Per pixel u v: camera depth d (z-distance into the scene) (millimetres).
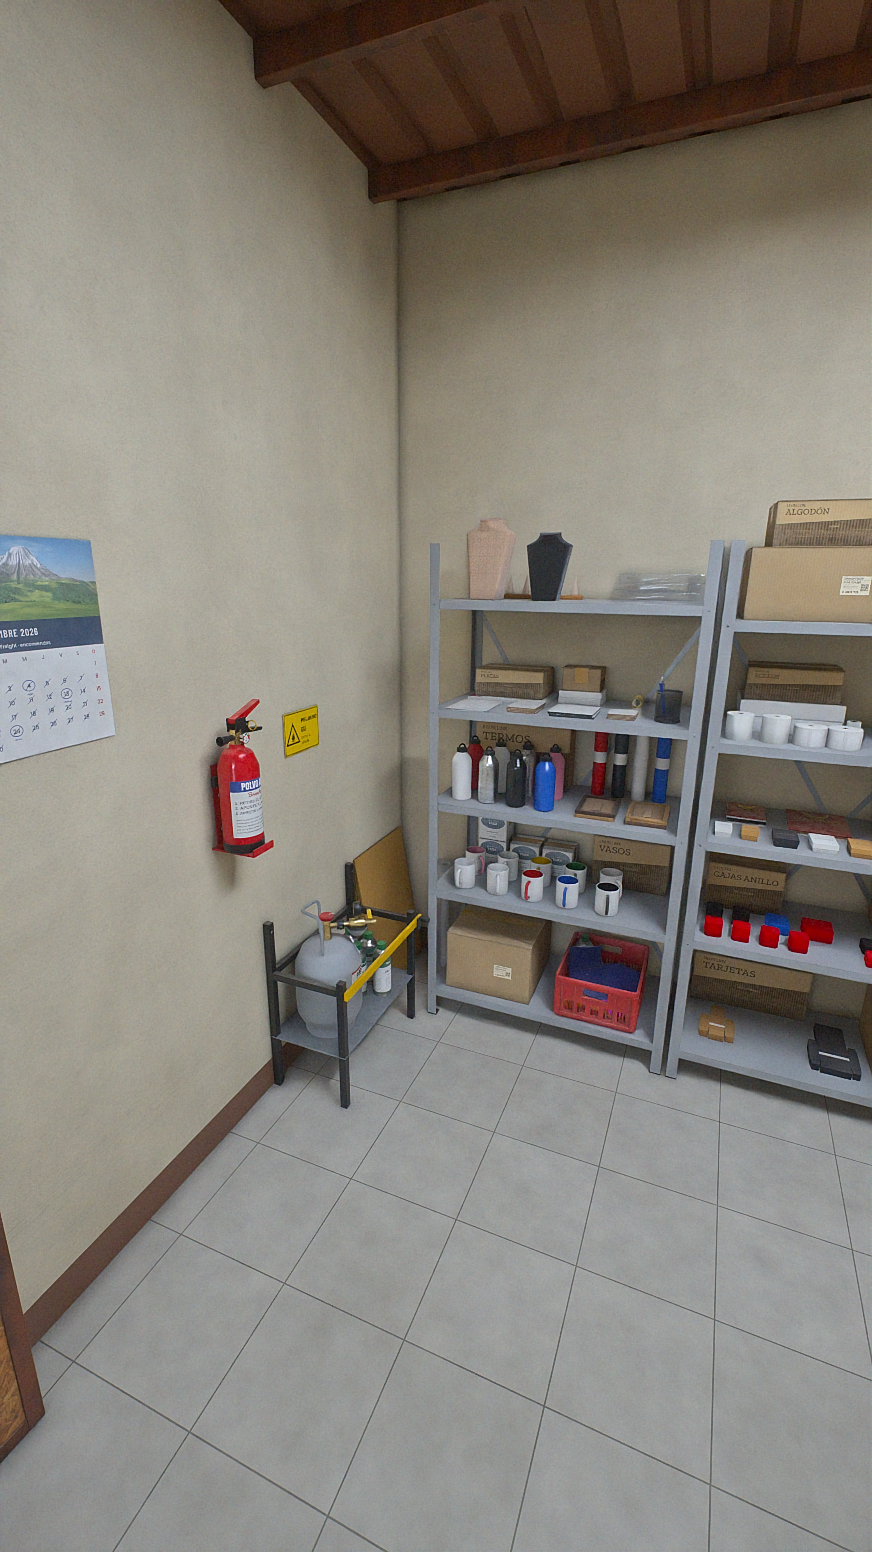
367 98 1887
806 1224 1839
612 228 2178
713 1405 1433
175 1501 1277
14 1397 1336
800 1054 2325
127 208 1415
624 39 1673
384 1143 2090
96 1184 1648
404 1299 1639
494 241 2320
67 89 1269
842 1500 1287
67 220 1298
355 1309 1615
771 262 2043
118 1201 1722
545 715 2260
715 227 2074
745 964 2524
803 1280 1691
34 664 1337
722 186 2042
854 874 2389
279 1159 2029
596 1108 2236
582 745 2653
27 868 1379
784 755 1969
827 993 2532
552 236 2249
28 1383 1356
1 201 1184
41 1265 1526
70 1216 1585
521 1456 1347
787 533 1910
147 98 1428
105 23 1323
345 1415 1411
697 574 2340
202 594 1746
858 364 2025
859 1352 1535
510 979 2577
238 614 1883
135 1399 1435
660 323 2194
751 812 2311
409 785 3006
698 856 2138
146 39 1410
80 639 1426
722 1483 1310
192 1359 1509
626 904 2460
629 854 2536
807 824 2235
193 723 1770
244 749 1810
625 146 1956
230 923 2010
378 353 2409
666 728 2079
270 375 1890
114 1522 1248
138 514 1531
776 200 2002
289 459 2012
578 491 2421
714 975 2582
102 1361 1504
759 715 2158
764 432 2160
